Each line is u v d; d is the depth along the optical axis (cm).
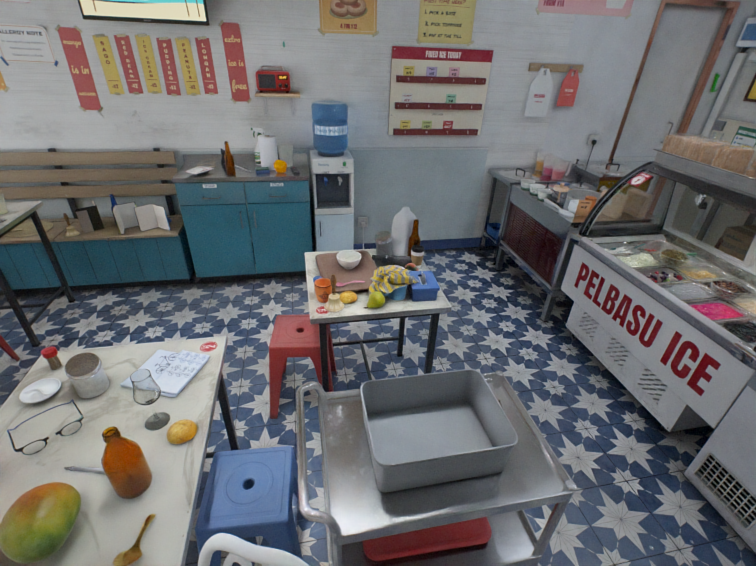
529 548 115.4
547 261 288.5
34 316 249.2
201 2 250.7
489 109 329.3
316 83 294.2
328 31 278.8
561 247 265.0
